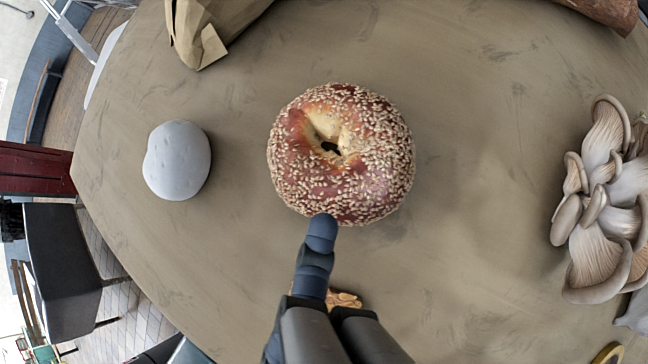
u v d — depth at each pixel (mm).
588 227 89
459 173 144
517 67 133
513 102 135
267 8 187
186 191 167
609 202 85
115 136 238
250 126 182
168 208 202
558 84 122
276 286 171
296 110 139
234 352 179
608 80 101
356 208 129
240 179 182
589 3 73
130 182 221
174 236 199
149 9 250
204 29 153
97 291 868
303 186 136
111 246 232
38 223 702
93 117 266
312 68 172
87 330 916
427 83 151
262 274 175
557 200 123
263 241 175
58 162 1139
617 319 81
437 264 145
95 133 258
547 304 118
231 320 180
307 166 137
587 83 111
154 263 206
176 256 198
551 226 123
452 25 147
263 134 179
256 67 185
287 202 145
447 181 146
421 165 151
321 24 173
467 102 144
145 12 252
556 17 117
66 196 1413
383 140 125
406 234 151
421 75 153
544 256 123
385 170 124
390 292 152
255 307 175
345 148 135
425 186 150
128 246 220
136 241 215
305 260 111
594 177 87
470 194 142
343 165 134
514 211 133
